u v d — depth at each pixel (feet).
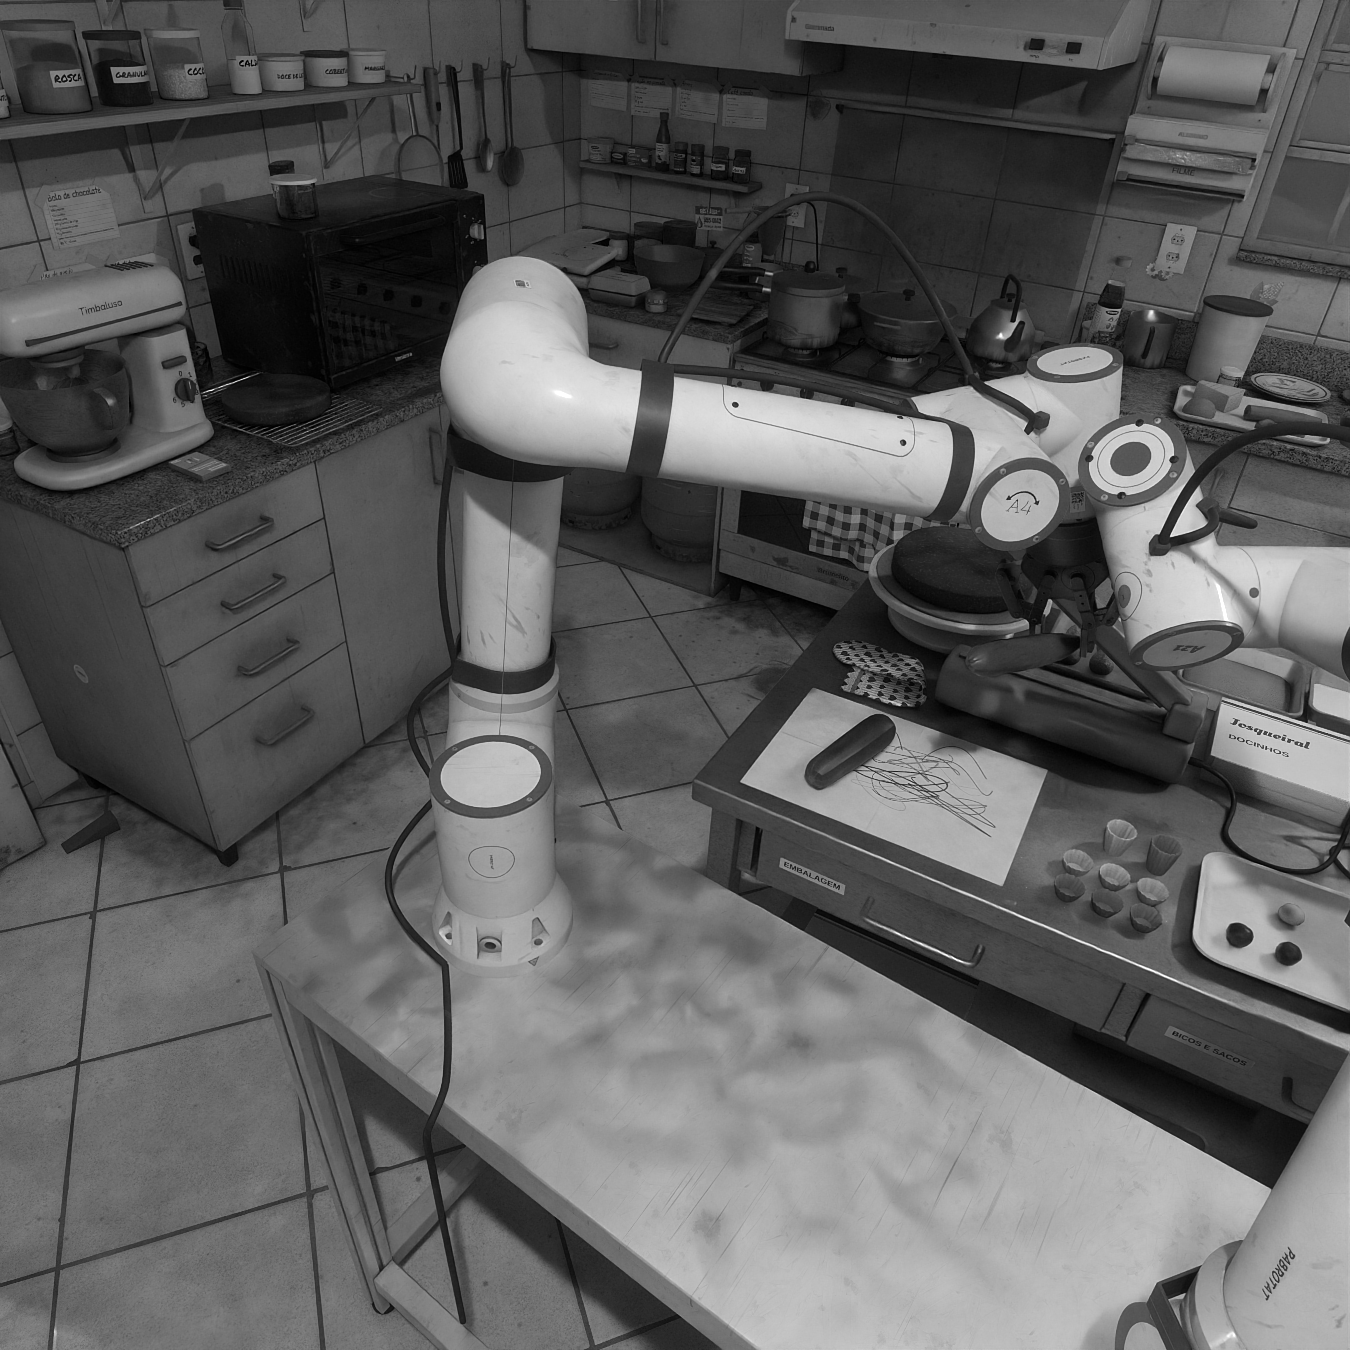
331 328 6.886
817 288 8.600
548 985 3.315
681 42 8.852
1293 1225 1.662
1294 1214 1.661
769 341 9.459
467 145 9.424
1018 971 3.858
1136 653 2.453
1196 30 7.770
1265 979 3.364
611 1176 2.804
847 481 2.494
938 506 2.565
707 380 9.390
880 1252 2.668
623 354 9.712
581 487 11.302
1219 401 7.815
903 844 3.893
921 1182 2.830
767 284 9.873
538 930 3.361
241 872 7.302
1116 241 8.787
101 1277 5.042
